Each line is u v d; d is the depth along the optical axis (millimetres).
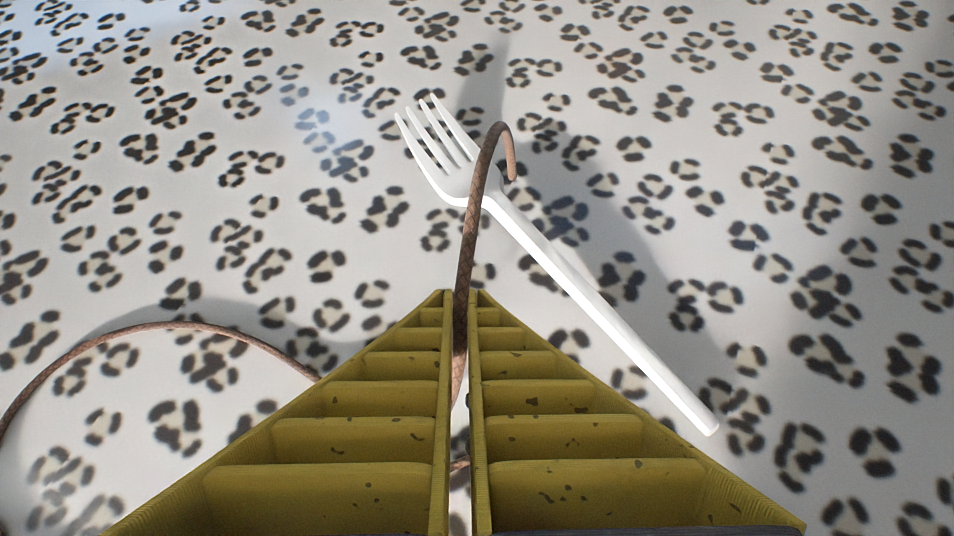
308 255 268
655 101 311
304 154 303
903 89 306
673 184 279
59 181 301
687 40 337
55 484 216
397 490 72
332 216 279
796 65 321
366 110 319
